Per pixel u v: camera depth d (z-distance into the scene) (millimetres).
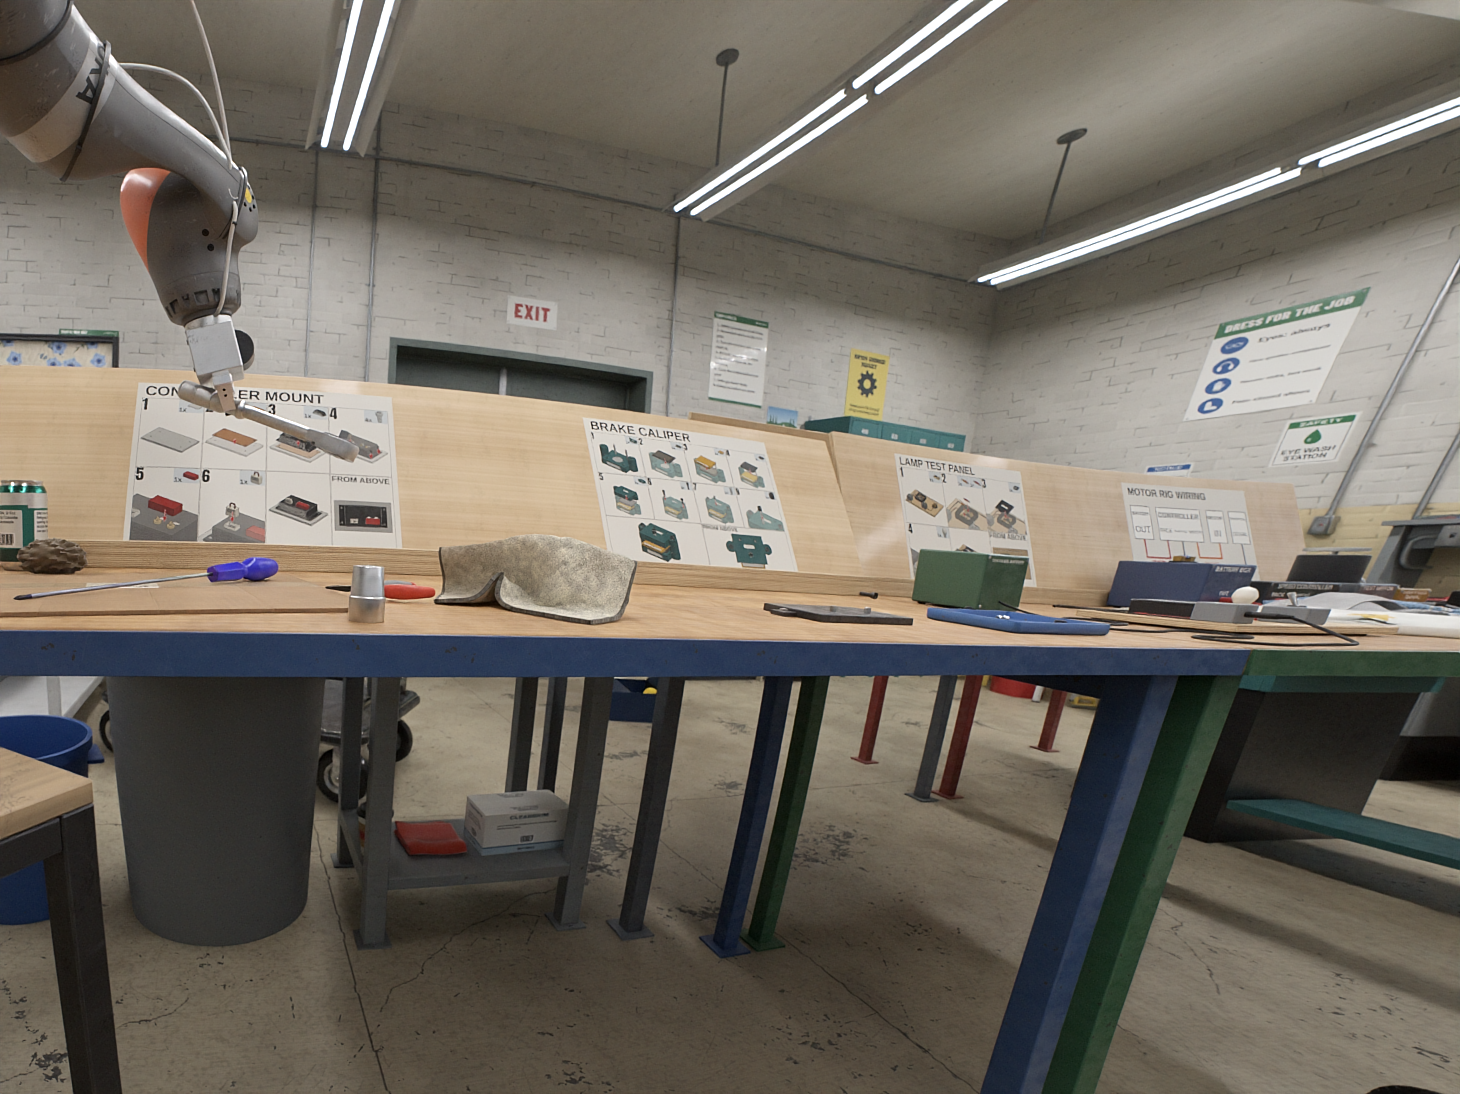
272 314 4058
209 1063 1165
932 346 5026
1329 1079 1229
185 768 1404
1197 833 2237
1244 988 1459
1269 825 2258
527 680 1929
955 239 4866
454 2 3049
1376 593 1411
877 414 5044
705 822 2298
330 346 4167
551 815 1686
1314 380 3633
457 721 3405
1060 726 3750
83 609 541
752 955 1533
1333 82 3505
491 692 4015
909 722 3705
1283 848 2222
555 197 4221
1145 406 4223
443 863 1615
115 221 3760
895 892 1815
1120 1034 1282
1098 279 4466
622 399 4887
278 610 594
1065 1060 934
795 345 4781
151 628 494
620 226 4343
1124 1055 1228
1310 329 3656
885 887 1844
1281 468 3713
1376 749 2263
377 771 1470
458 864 1612
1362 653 779
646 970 1483
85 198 3698
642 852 1581
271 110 3785
